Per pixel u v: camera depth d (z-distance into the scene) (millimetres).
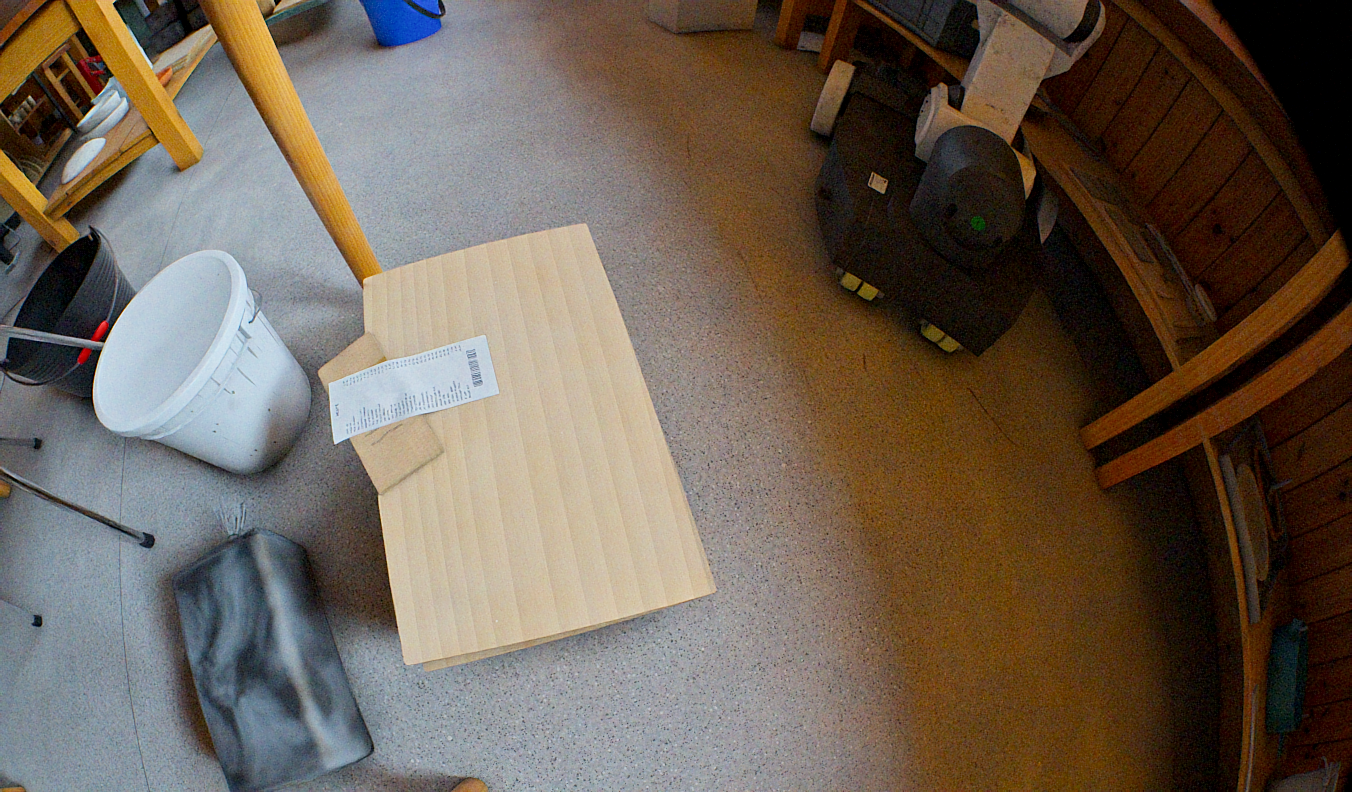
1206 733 435
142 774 562
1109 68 326
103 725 582
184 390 434
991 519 619
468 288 491
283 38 1212
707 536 633
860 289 690
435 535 425
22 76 327
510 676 599
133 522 673
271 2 1320
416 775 569
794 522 633
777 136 846
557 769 567
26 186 645
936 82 912
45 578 655
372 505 661
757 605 608
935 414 666
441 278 497
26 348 611
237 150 945
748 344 703
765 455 658
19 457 739
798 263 744
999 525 616
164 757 571
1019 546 605
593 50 968
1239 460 312
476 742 579
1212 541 525
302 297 766
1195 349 372
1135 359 696
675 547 415
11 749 557
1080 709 524
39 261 962
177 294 478
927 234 522
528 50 979
